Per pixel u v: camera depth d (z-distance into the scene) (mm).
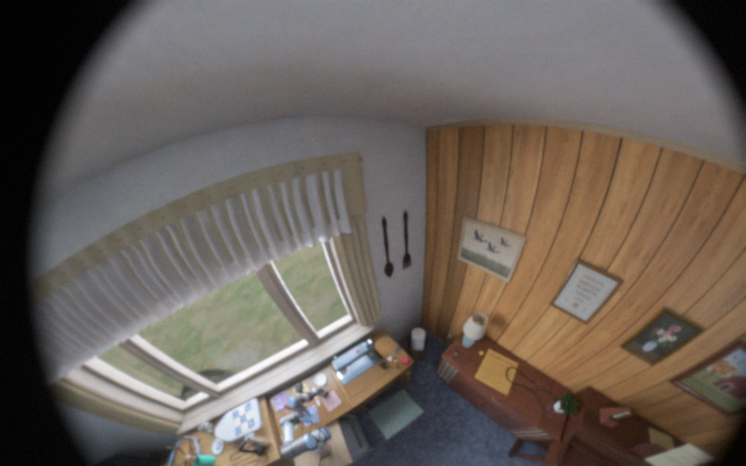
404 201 1109
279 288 806
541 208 626
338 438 626
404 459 830
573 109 246
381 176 898
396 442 978
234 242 442
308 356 1057
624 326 356
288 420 498
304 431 610
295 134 489
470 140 753
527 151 552
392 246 1215
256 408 597
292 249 628
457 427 1059
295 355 1046
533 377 852
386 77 302
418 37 147
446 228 1215
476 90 346
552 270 681
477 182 859
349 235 872
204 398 469
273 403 720
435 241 1367
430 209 1259
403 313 1750
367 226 991
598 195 371
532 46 104
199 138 226
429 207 1258
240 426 451
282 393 799
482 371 1003
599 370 473
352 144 690
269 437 497
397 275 1398
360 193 774
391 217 1092
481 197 884
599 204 381
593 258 471
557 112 311
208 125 210
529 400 714
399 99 468
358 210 813
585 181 397
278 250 577
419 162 1039
